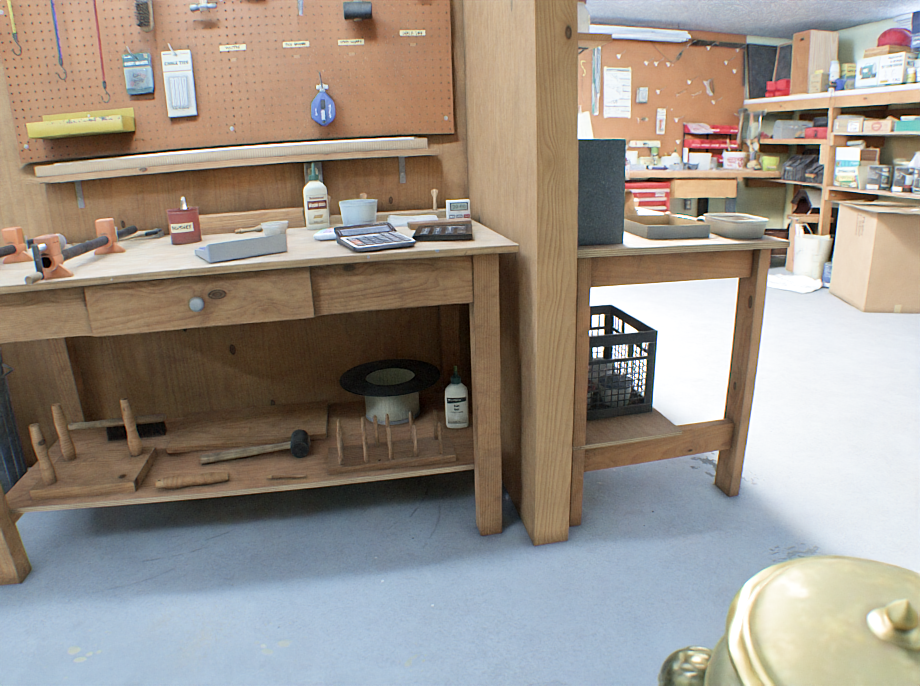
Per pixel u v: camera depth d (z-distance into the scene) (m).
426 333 2.221
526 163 1.389
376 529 1.721
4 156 1.746
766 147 5.711
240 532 1.703
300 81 1.857
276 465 1.687
